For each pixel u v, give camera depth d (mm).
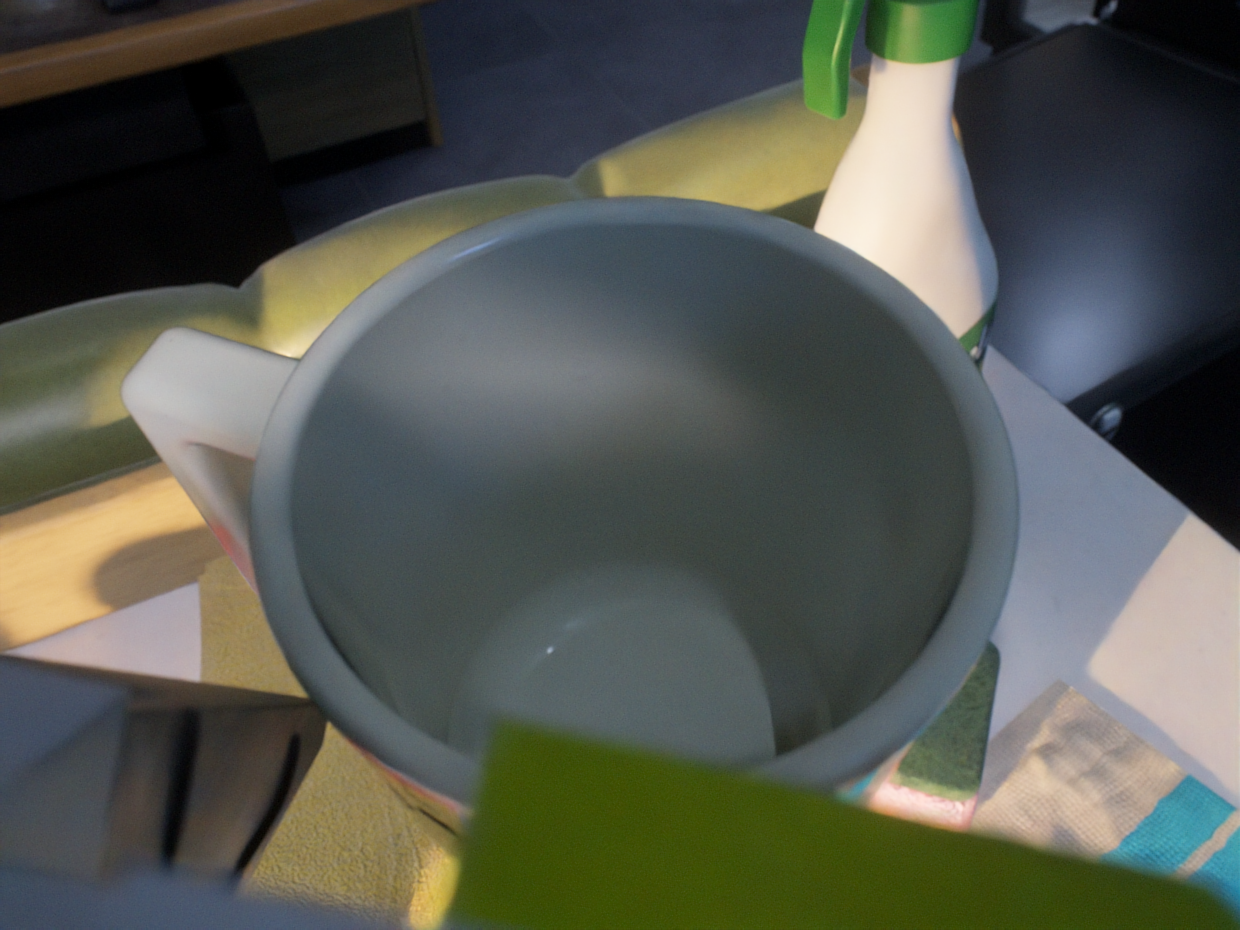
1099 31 1315
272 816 116
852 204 397
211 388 142
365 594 145
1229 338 955
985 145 1171
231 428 140
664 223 144
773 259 142
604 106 2521
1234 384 1405
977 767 384
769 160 590
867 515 153
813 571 174
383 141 2399
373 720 105
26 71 1102
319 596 123
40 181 1315
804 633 185
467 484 167
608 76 2615
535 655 197
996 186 1119
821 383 150
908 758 388
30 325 528
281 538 118
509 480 173
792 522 173
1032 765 420
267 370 143
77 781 63
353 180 2377
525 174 2349
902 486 142
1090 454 528
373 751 105
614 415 171
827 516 164
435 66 2707
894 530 146
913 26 355
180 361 144
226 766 92
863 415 146
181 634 492
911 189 389
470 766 103
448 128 2502
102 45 1119
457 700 186
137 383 143
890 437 142
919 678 106
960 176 398
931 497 133
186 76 1713
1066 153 1149
